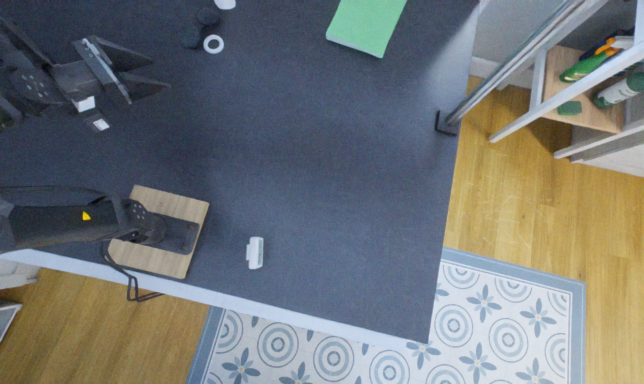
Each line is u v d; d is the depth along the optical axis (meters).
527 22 1.216
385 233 0.670
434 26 0.794
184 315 1.257
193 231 0.624
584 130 1.458
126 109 0.701
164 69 0.727
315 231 0.663
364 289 0.643
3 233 0.301
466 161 1.469
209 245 0.645
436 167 0.710
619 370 1.303
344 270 0.649
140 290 1.269
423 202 0.690
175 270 0.616
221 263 0.639
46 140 0.676
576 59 1.234
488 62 1.463
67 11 0.745
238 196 0.671
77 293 1.256
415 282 0.651
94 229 0.427
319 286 0.639
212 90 0.722
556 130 1.530
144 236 0.570
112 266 0.573
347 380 1.235
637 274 1.394
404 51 0.773
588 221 1.436
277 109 0.720
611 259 1.402
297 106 0.725
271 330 1.260
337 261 0.652
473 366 1.272
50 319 1.232
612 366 1.305
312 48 0.761
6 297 1.243
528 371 1.280
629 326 1.343
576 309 1.345
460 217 1.407
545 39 0.422
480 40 1.355
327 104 0.730
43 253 0.629
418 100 0.745
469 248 1.379
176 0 0.769
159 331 1.240
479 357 1.281
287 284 0.637
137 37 0.741
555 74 1.215
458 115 0.677
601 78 0.930
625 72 1.183
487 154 1.483
